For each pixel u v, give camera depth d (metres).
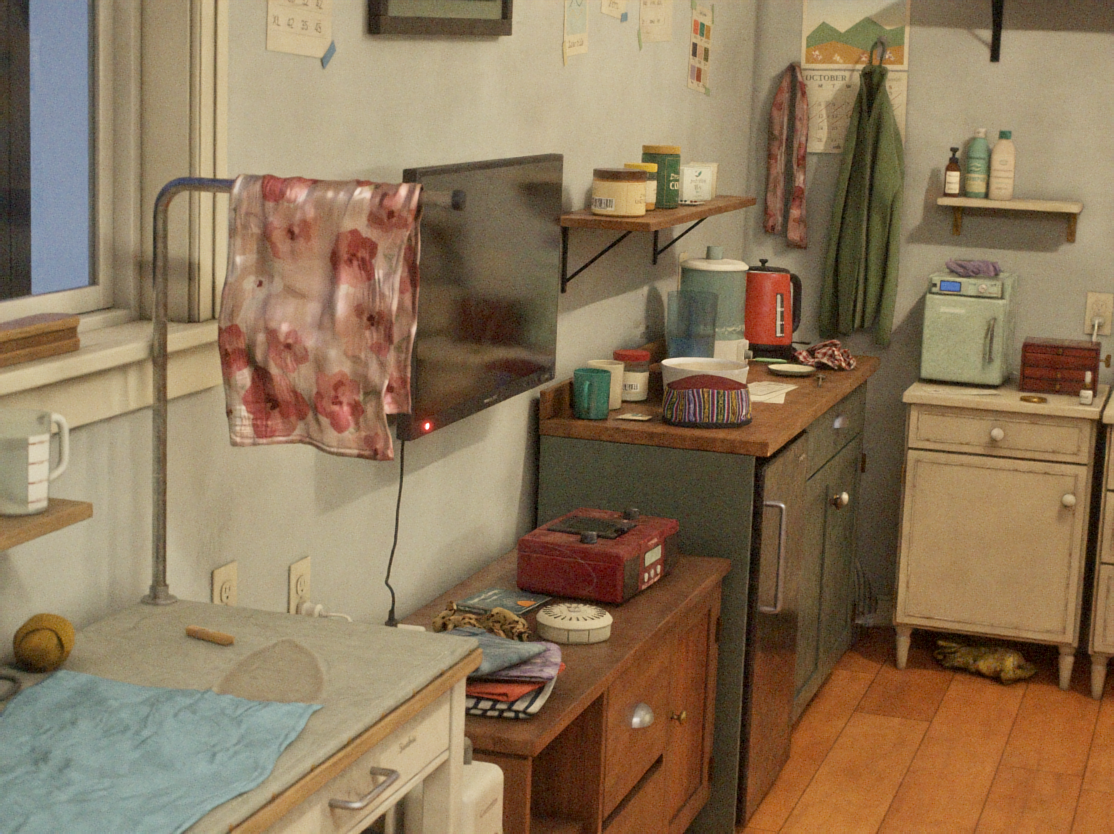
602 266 4.570
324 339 2.493
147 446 2.689
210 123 2.748
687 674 3.894
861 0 5.673
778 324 5.114
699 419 4.137
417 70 3.449
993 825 4.392
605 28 4.432
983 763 4.782
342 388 2.503
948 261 5.464
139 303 2.775
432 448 3.674
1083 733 5.027
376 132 3.309
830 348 5.034
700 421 4.138
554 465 4.179
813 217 5.811
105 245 2.732
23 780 1.988
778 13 5.754
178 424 2.765
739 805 4.204
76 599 2.554
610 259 4.624
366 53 3.243
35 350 2.392
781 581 4.133
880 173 5.583
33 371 2.342
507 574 3.882
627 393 4.412
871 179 5.635
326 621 2.582
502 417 4.020
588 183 4.416
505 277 3.614
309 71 3.052
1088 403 5.231
